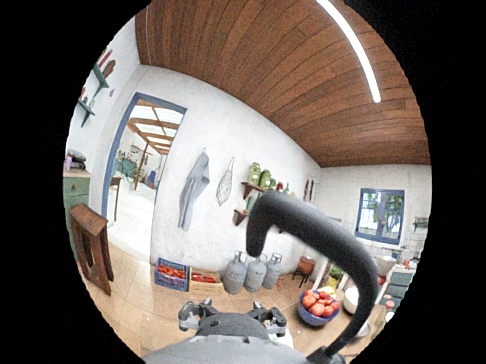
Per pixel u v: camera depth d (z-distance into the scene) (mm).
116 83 446
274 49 714
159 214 1153
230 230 1599
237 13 380
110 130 683
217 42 721
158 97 1054
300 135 1928
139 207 2395
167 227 1199
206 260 1430
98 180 607
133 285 529
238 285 1290
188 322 70
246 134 1689
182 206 1291
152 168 5744
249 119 1708
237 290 1327
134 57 475
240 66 1023
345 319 215
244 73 1116
